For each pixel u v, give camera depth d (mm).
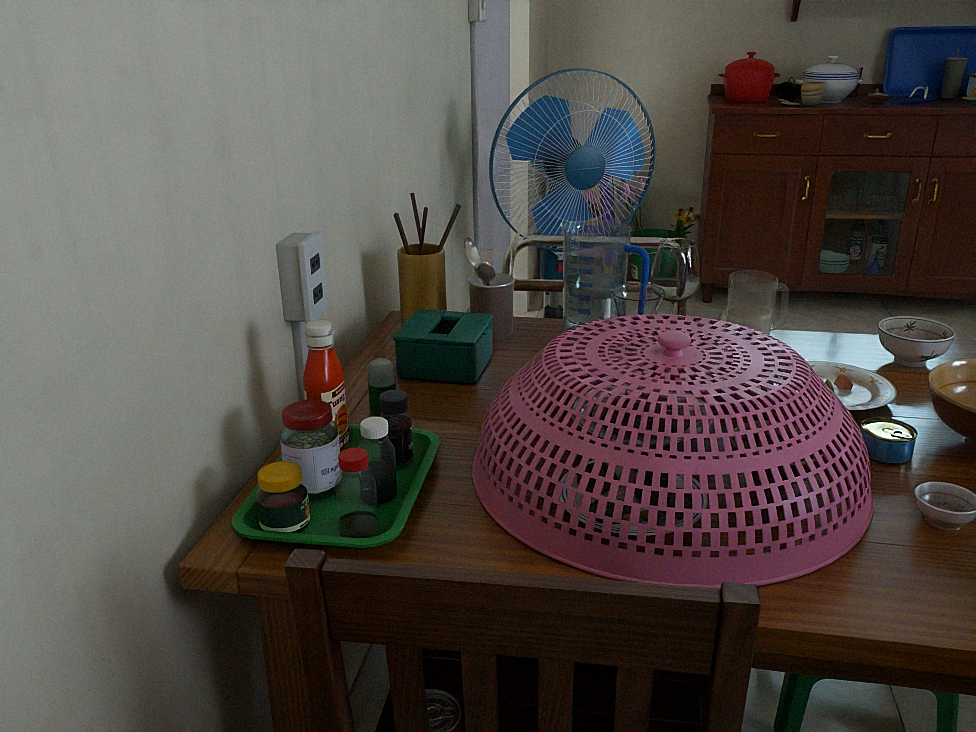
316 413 1079
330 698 847
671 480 940
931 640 870
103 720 909
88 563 865
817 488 963
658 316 1229
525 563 986
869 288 3841
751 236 3841
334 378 1148
